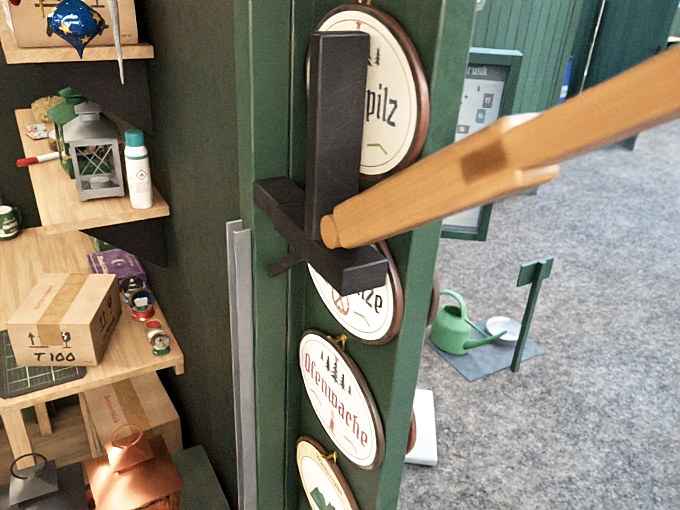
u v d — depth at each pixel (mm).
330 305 573
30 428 2293
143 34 1093
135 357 1365
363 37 387
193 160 954
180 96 946
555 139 232
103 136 1137
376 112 433
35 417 2298
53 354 1302
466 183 284
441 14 362
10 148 1831
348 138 417
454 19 367
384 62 411
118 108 1121
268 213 530
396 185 338
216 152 833
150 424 1483
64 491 916
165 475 962
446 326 2828
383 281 433
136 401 1552
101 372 1313
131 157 1112
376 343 504
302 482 760
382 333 491
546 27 4083
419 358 511
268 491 777
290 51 513
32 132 1544
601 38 6287
